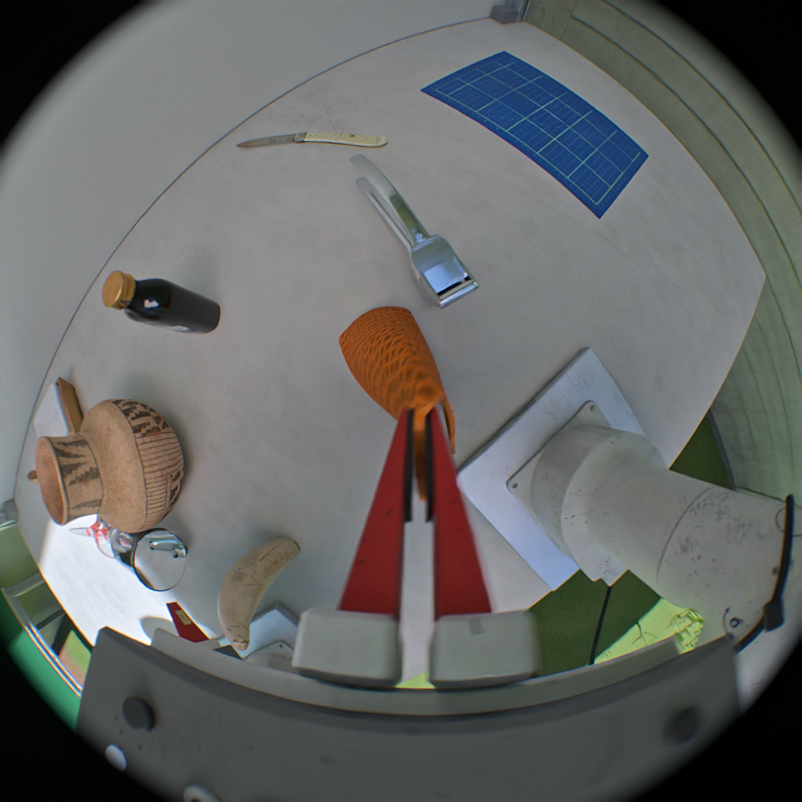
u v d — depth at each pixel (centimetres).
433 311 30.9
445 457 7.5
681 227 30.0
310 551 31.6
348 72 30.2
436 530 5.9
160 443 24.6
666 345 30.5
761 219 35.1
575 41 39.4
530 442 29.5
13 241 13.7
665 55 23.6
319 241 30.9
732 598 6.3
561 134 29.8
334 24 21.9
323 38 23.7
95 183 20.2
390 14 23.5
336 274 31.0
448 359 31.0
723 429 97.5
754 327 58.2
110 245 29.8
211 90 22.1
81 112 10.8
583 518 21.7
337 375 31.2
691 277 30.2
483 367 31.0
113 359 31.6
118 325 31.4
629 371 30.7
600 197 29.9
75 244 23.8
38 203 14.2
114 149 18.8
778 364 52.7
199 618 32.2
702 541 9.8
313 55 26.1
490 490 29.7
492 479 29.7
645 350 30.6
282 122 30.5
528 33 29.3
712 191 29.5
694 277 30.2
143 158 23.5
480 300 30.8
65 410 28.1
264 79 25.7
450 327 30.9
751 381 69.7
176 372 31.4
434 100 30.2
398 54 30.0
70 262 24.9
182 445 31.6
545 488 25.7
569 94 29.4
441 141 30.4
